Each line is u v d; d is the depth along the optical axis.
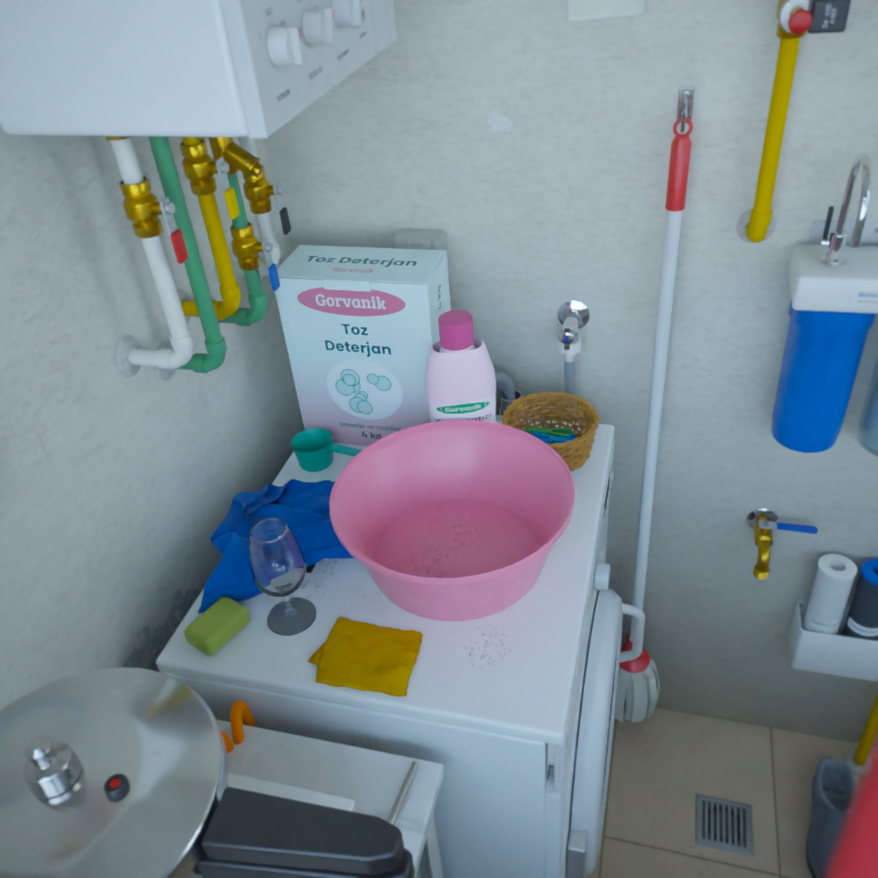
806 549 1.539
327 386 1.326
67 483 0.964
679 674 1.832
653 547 1.633
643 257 1.287
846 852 0.112
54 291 0.916
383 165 1.309
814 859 1.589
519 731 0.934
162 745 0.670
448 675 0.995
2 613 0.888
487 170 1.270
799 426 1.260
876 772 0.102
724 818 1.696
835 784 1.727
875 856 0.109
